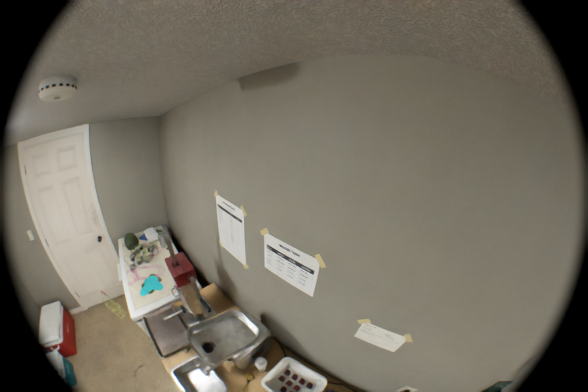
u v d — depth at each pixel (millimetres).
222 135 612
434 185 247
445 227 242
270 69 410
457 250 228
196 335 462
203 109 686
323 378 484
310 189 418
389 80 251
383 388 371
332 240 409
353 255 380
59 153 551
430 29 116
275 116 436
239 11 152
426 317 274
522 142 110
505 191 152
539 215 93
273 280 605
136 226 1462
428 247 268
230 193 650
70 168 697
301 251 478
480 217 192
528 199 114
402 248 304
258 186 535
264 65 388
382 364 366
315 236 438
